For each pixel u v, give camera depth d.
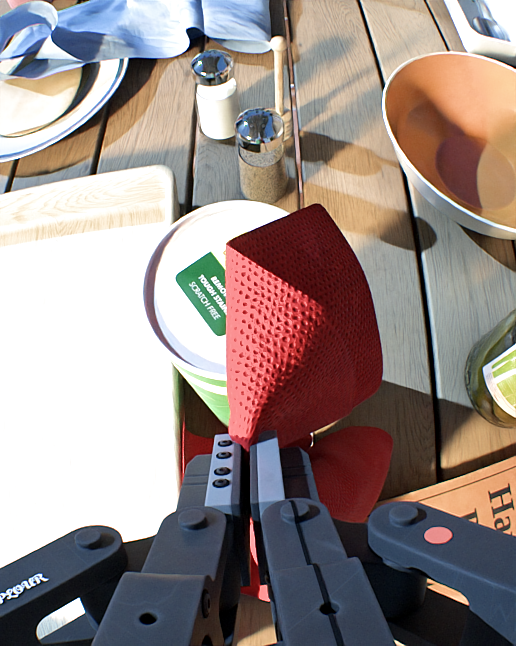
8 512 0.311
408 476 0.310
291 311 0.124
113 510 0.309
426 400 0.326
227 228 0.177
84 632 0.077
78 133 0.424
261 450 0.112
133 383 0.336
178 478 0.277
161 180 0.356
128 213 0.381
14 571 0.068
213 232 0.177
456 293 0.349
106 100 0.410
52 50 0.402
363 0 0.472
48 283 0.366
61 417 0.332
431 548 0.067
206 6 0.422
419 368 0.333
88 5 0.459
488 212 0.361
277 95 0.356
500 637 0.055
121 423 0.328
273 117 0.306
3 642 0.056
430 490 0.295
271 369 0.121
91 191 0.360
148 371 0.339
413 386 0.329
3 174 0.417
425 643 0.068
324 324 0.127
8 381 0.343
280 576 0.060
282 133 0.311
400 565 0.070
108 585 0.073
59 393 0.337
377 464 0.228
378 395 0.329
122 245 0.372
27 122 0.415
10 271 0.373
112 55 0.424
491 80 0.361
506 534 0.066
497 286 0.348
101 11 0.460
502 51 0.406
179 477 0.278
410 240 0.365
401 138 0.365
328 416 0.166
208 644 0.059
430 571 0.065
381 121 0.405
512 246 0.368
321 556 0.070
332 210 0.377
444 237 0.364
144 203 0.379
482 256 0.357
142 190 0.366
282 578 0.059
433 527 0.072
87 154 0.414
